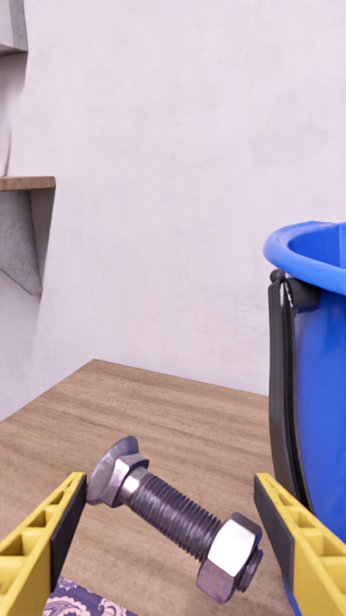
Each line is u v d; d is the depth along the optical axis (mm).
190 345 639
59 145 631
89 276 683
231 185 536
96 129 595
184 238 588
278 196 515
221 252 570
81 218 655
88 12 547
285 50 462
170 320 641
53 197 666
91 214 644
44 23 579
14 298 778
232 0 469
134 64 542
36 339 786
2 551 92
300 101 472
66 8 558
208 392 594
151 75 536
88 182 628
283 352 191
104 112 581
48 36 582
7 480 431
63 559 109
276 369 192
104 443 487
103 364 683
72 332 739
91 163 616
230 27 479
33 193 681
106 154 601
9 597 76
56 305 736
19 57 613
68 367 772
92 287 688
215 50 494
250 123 502
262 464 449
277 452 186
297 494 182
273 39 464
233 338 603
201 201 560
